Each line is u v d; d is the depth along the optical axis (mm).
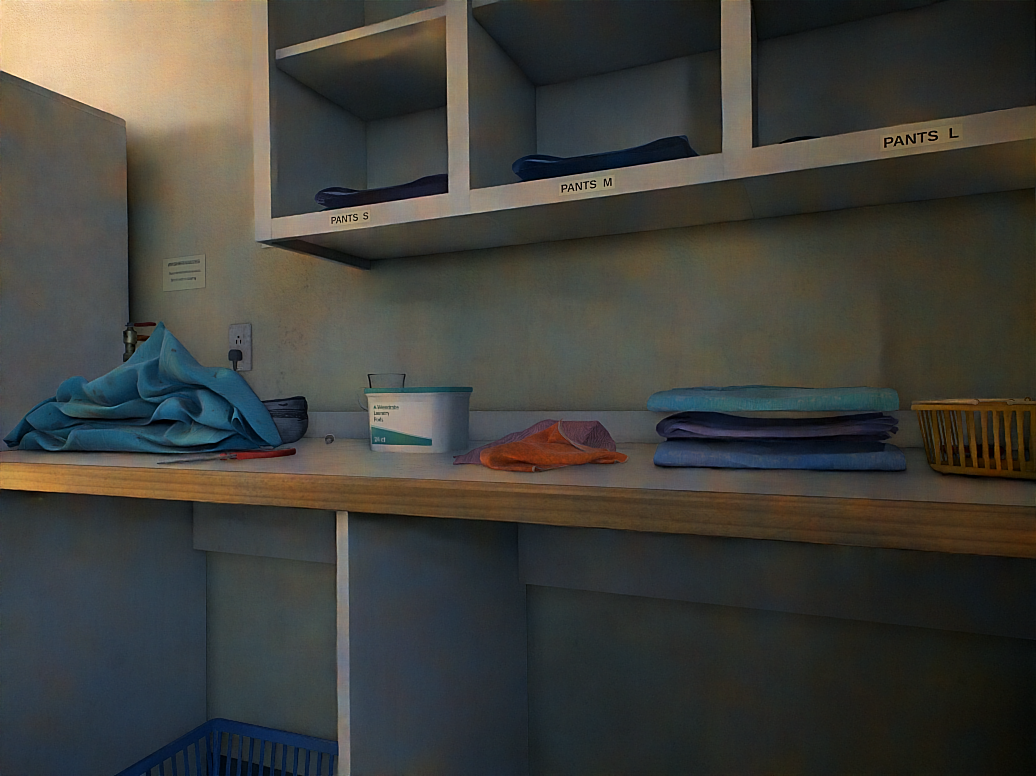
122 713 1516
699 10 1101
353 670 857
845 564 1116
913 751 1114
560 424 1028
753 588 1172
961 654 1087
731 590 1186
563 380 1351
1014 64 1056
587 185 988
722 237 1231
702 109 1239
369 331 1534
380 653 911
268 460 1035
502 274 1404
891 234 1126
